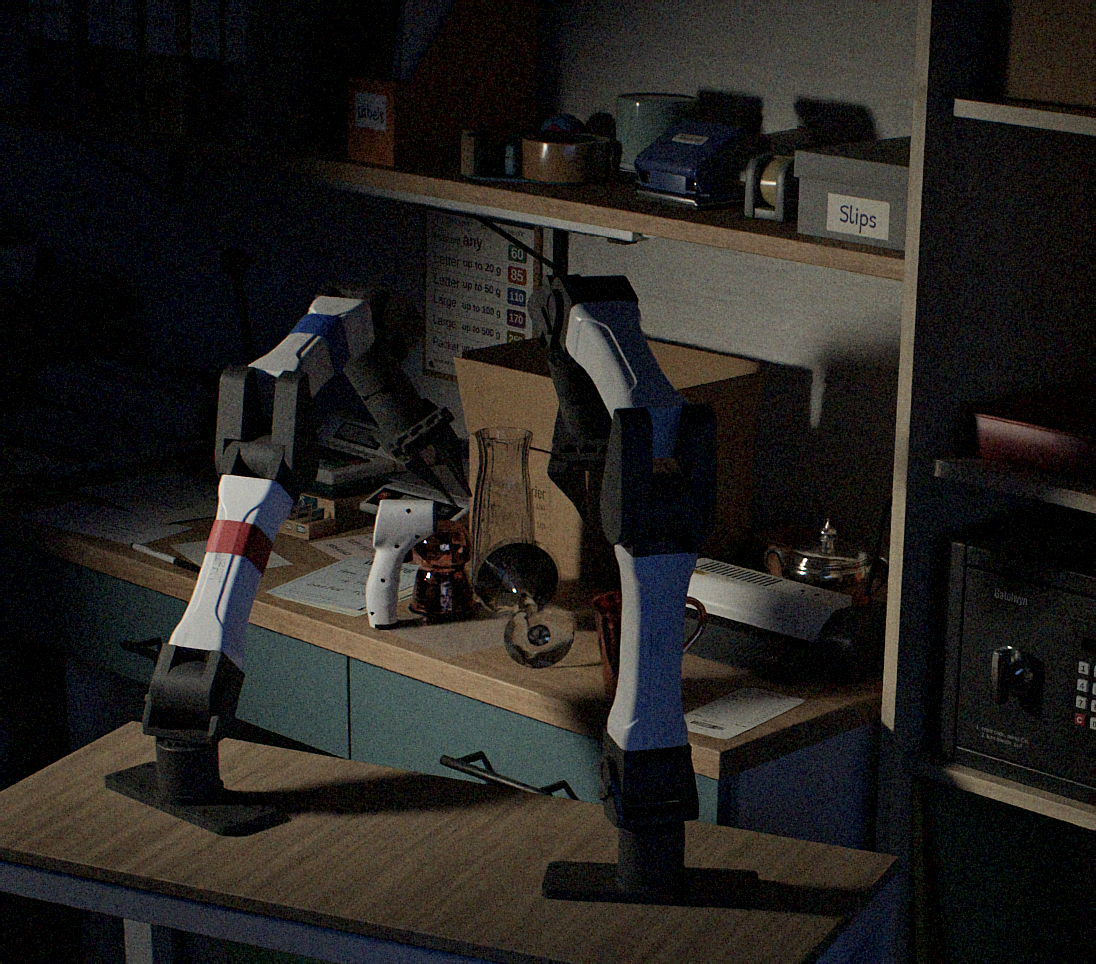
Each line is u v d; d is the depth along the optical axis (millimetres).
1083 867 3269
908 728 2937
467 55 3412
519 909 2483
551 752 2928
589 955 2396
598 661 3010
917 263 2751
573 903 2503
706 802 2802
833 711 2894
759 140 3215
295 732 3194
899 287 3270
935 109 2712
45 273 4163
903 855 2989
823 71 3264
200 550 3342
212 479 3671
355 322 2860
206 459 3772
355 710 3116
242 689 3239
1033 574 2804
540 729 2930
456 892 2512
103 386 3864
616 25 3448
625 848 2508
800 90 3292
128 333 4183
